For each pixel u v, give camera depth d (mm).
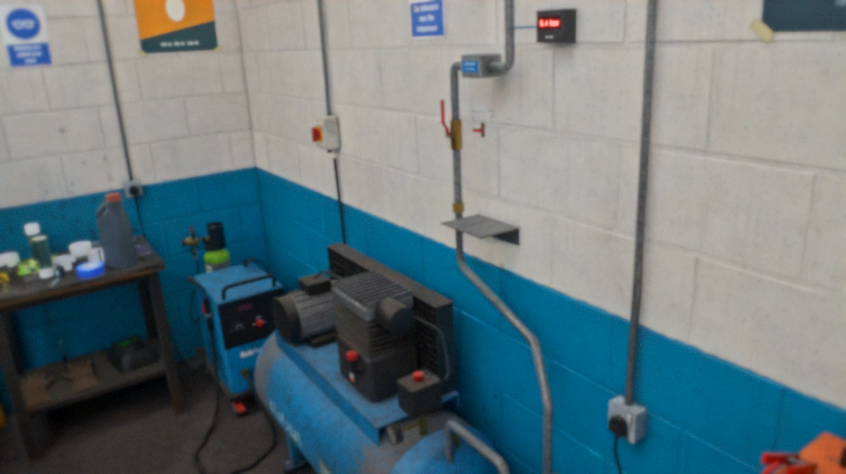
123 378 3154
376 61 2357
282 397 2464
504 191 1888
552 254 1774
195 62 3470
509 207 1884
